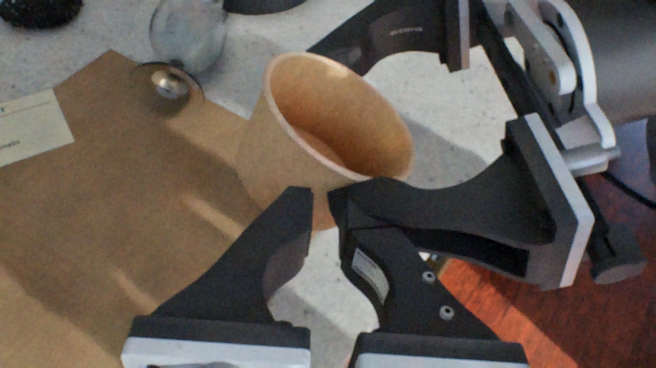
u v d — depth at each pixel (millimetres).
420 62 560
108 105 467
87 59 507
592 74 170
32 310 346
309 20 585
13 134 433
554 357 1304
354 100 234
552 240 142
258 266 144
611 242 147
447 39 225
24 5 547
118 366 330
